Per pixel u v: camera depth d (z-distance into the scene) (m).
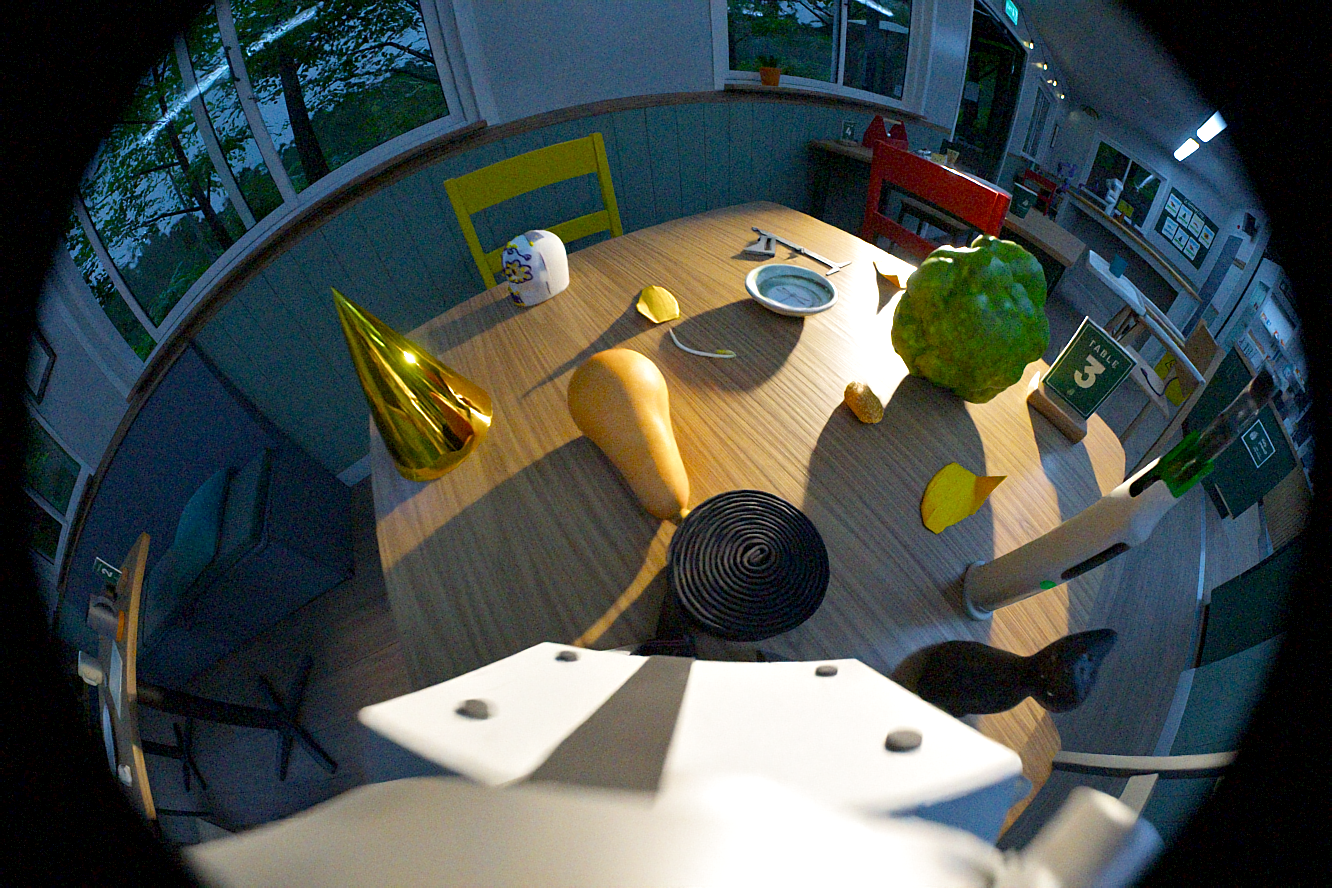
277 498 0.710
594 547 0.218
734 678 0.077
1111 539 0.074
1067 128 1.689
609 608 0.196
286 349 0.699
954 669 0.126
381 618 0.871
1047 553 0.113
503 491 0.245
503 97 0.602
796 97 0.932
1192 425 0.746
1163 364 1.098
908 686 0.151
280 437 0.811
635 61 0.663
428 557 0.218
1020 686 0.088
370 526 1.065
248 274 0.481
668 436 0.218
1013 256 0.162
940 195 0.514
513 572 0.211
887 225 0.709
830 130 1.110
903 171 0.561
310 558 0.763
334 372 0.862
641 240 0.458
